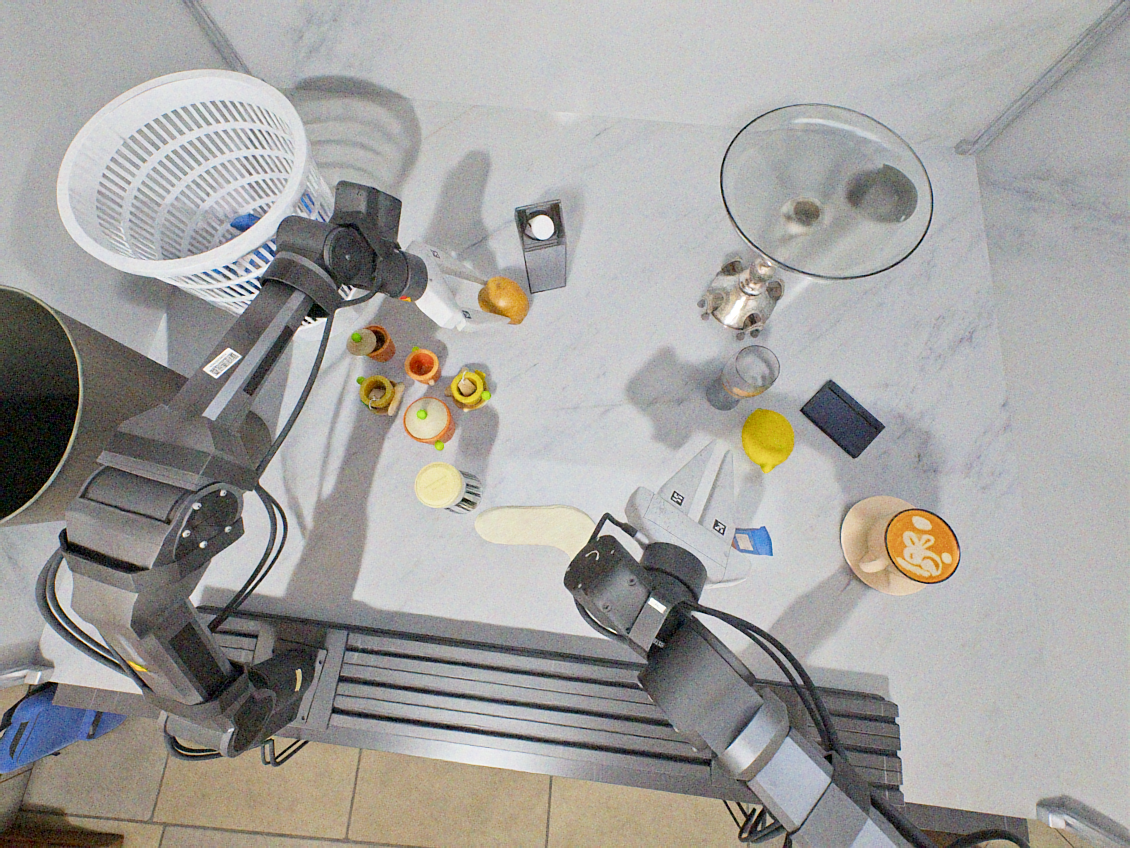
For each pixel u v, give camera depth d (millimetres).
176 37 718
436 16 715
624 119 848
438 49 766
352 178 818
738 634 620
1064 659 585
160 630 325
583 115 851
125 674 408
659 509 405
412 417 616
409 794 1329
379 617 629
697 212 794
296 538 657
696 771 545
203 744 424
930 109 765
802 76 738
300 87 868
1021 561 642
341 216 433
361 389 674
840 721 557
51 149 574
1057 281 649
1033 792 571
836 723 557
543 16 697
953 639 617
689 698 249
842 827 214
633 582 297
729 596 633
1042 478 638
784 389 710
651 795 1324
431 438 623
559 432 694
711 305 706
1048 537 621
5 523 381
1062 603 595
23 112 543
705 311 745
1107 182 599
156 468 307
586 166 821
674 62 740
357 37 762
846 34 672
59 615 361
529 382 716
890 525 583
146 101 531
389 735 594
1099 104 620
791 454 683
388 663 577
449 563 646
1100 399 578
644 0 660
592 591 299
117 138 531
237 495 345
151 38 680
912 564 572
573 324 741
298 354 730
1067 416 615
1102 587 553
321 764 1350
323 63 815
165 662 341
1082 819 542
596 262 770
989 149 791
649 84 781
